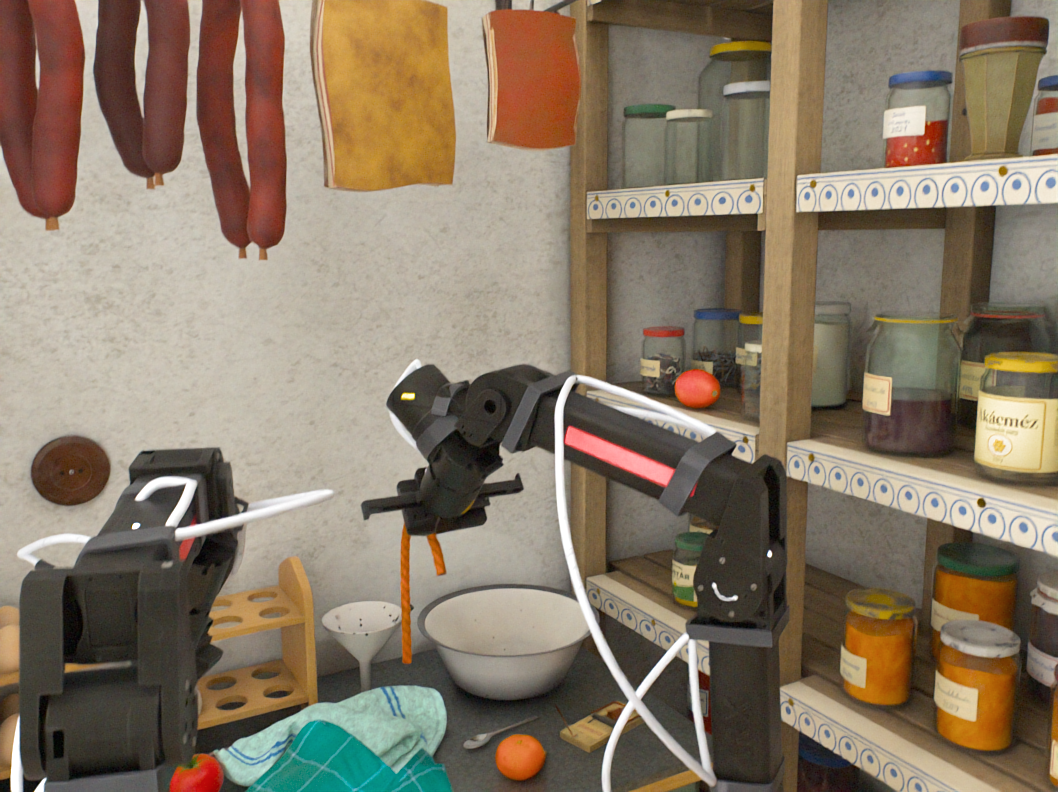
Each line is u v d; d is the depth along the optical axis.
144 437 1.138
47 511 1.098
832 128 1.358
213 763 0.998
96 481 1.109
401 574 1.146
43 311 1.067
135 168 0.930
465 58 1.269
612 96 1.388
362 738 1.051
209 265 1.147
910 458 0.953
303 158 1.183
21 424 1.072
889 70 1.266
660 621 1.261
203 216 1.136
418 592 1.344
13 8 0.863
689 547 1.279
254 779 1.016
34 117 0.835
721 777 0.803
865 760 0.971
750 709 0.782
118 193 1.088
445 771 1.034
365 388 1.264
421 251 1.276
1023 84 0.816
